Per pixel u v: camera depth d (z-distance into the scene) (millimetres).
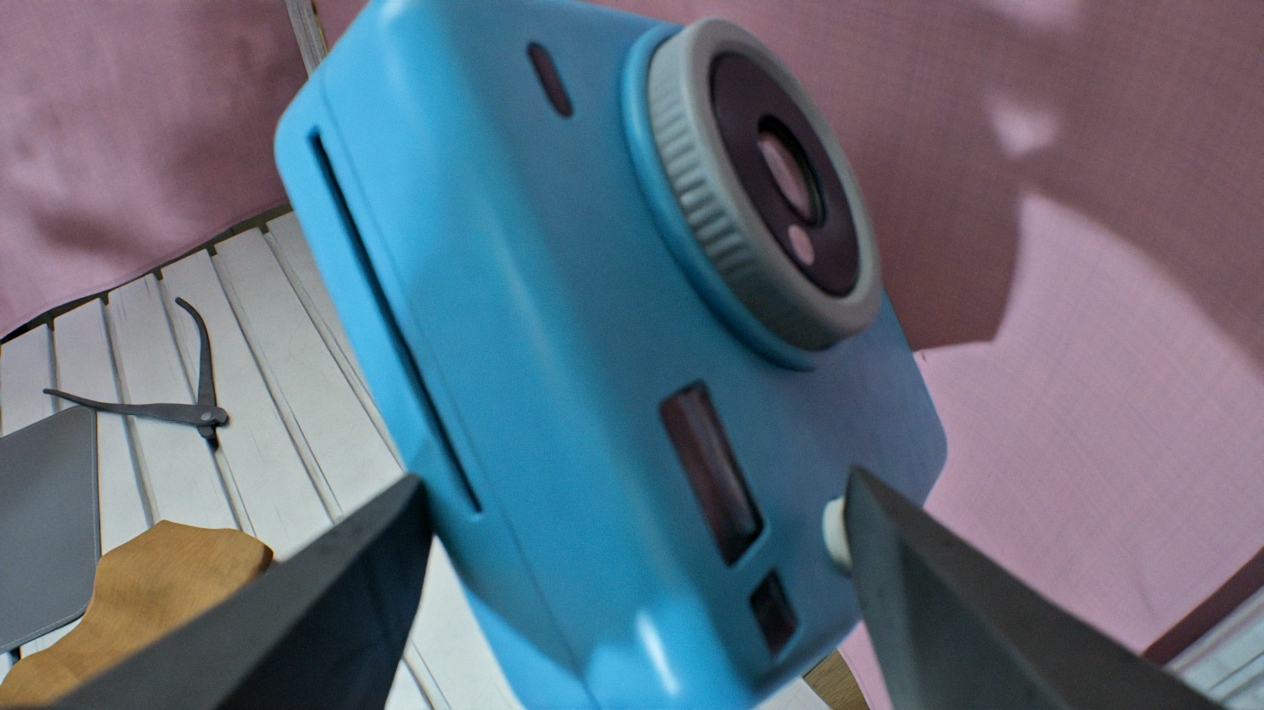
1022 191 182
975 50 168
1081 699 58
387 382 102
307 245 707
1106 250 171
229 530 441
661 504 87
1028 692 63
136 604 415
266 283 666
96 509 483
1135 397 175
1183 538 166
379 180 92
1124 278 169
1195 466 159
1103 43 146
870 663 368
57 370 611
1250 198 132
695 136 103
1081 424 196
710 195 104
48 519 476
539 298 85
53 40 525
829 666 1203
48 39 521
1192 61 133
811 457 119
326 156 116
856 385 143
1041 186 177
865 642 368
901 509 94
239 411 551
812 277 117
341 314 105
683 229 105
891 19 179
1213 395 150
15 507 484
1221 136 134
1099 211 168
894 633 91
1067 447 203
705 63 112
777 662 94
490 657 408
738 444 104
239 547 433
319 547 84
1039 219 183
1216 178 138
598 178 100
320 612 75
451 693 393
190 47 614
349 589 81
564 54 104
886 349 163
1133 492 180
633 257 99
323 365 584
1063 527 210
